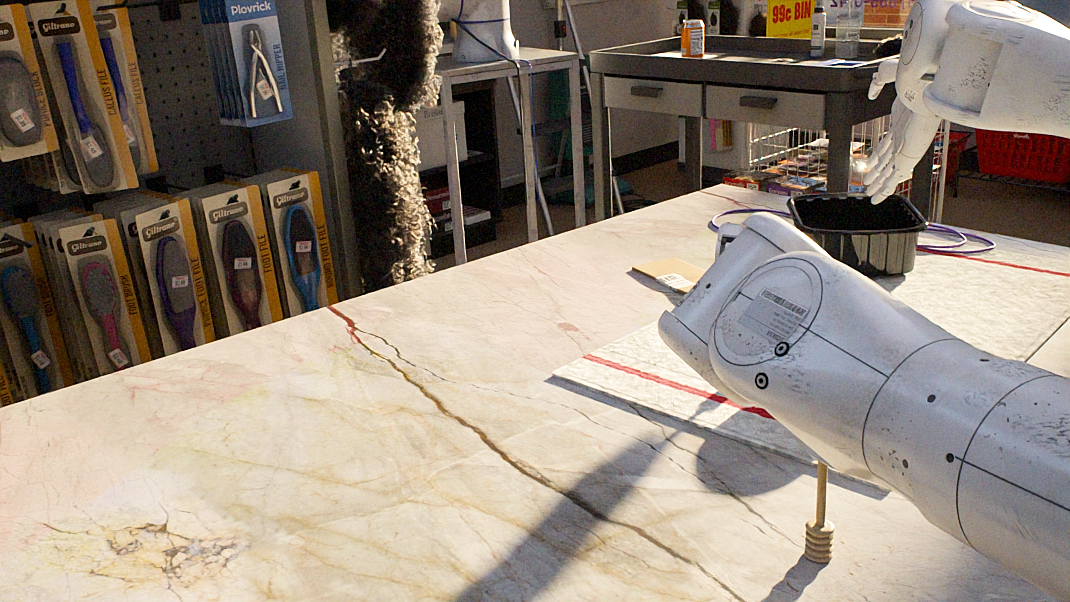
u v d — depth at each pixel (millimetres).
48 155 1338
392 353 1093
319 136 1532
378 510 791
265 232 1463
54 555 757
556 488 807
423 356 1080
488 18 2790
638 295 1222
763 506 765
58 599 704
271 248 1518
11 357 1405
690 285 1228
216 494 829
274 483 840
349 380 1031
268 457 884
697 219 1524
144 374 1077
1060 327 1057
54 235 1301
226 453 896
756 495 780
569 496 795
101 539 774
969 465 374
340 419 947
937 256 1285
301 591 697
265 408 979
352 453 882
